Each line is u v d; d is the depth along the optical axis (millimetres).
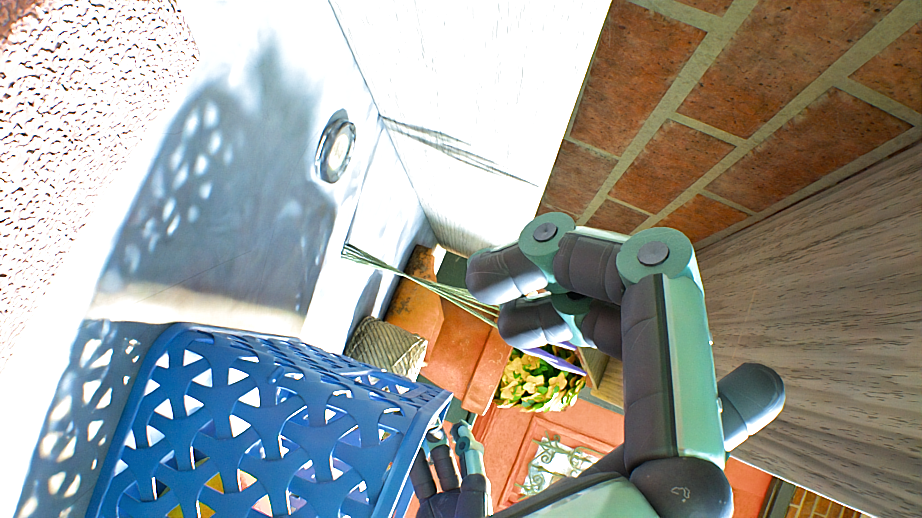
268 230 279
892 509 201
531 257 112
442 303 769
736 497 2140
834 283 318
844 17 228
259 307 303
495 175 401
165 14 115
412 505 2178
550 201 694
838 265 320
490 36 221
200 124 191
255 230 265
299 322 376
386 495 194
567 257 108
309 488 197
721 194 473
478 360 728
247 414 204
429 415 216
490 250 120
